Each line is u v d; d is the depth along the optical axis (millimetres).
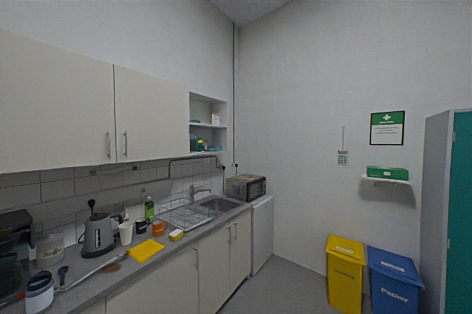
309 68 2063
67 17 1138
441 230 1174
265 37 2388
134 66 1465
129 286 934
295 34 2143
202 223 1451
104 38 1293
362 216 1814
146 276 1006
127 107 1136
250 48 2539
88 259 1034
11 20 970
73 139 929
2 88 754
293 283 1947
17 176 992
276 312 1626
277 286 1906
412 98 1562
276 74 2316
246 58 2588
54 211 1060
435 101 1486
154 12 1588
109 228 1120
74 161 935
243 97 2651
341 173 1911
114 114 1078
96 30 1255
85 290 826
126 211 1447
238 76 2679
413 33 1549
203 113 2110
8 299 763
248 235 1921
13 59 774
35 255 1060
